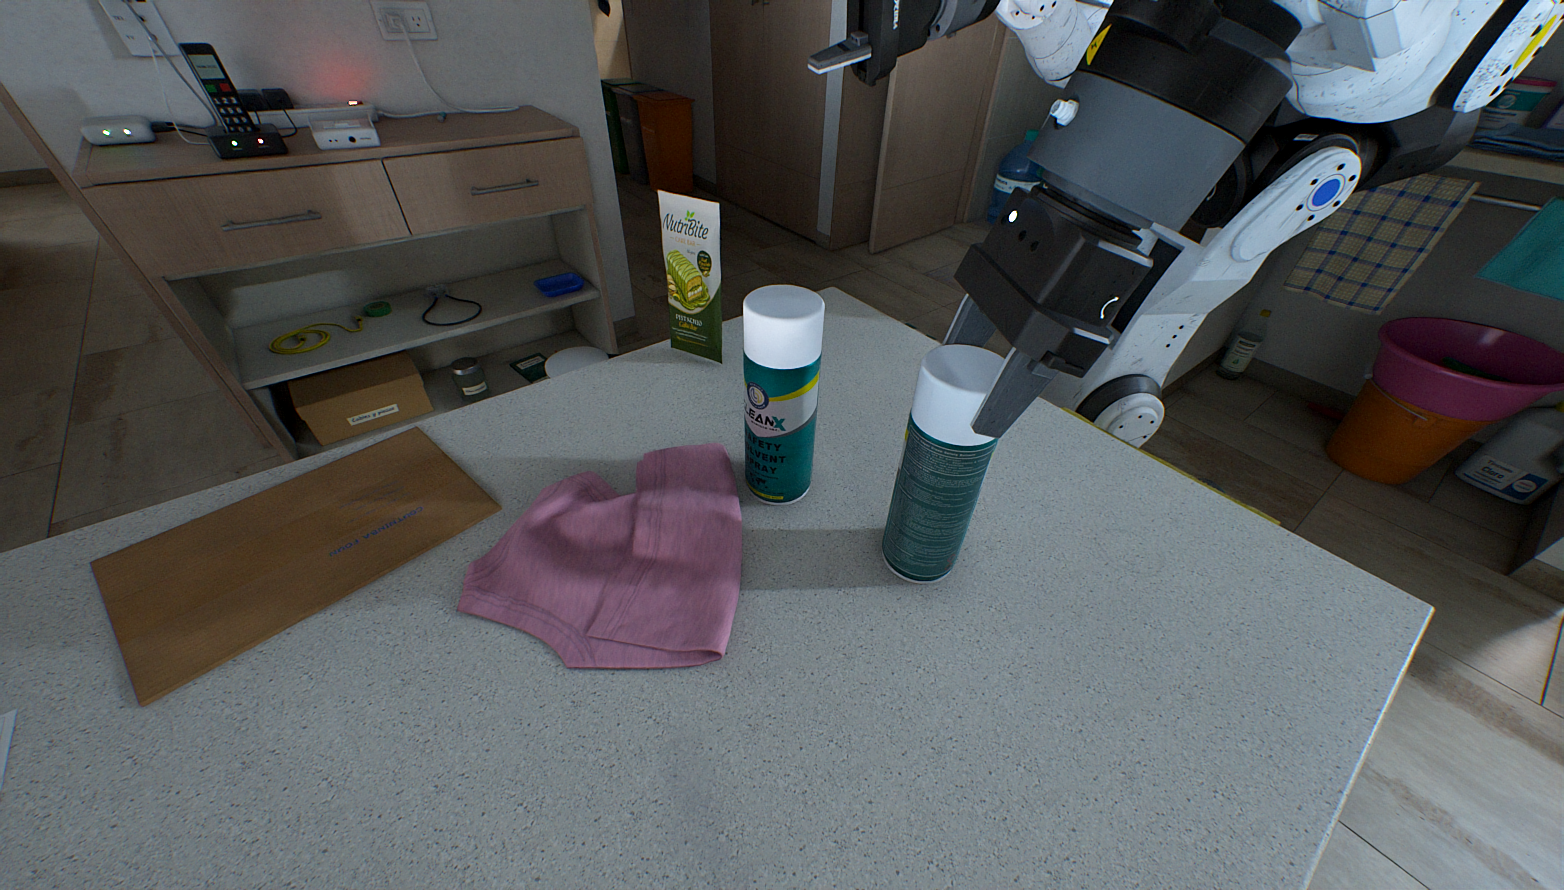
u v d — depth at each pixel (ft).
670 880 1.024
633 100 11.155
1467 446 5.975
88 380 6.271
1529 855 3.337
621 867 1.037
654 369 2.277
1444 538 5.200
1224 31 0.770
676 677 1.313
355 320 5.111
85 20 3.739
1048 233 0.990
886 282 8.925
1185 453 5.990
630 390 2.163
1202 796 1.162
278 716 1.219
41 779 1.123
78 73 3.827
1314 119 2.255
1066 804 1.140
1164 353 2.779
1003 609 1.483
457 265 5.715
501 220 4.827
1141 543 1.672
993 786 1.160
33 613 1.387
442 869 1.027
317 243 4.087
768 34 8.979
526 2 5.003
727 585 1.458
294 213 3.931
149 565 1.482
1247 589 1.559
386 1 4.471
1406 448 5.435
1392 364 5.270
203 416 5.881
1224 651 1.413
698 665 1.328
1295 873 1.071
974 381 1.167
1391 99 1.219
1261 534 1.716
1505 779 3.649
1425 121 2.194
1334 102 1.171
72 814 1.081
